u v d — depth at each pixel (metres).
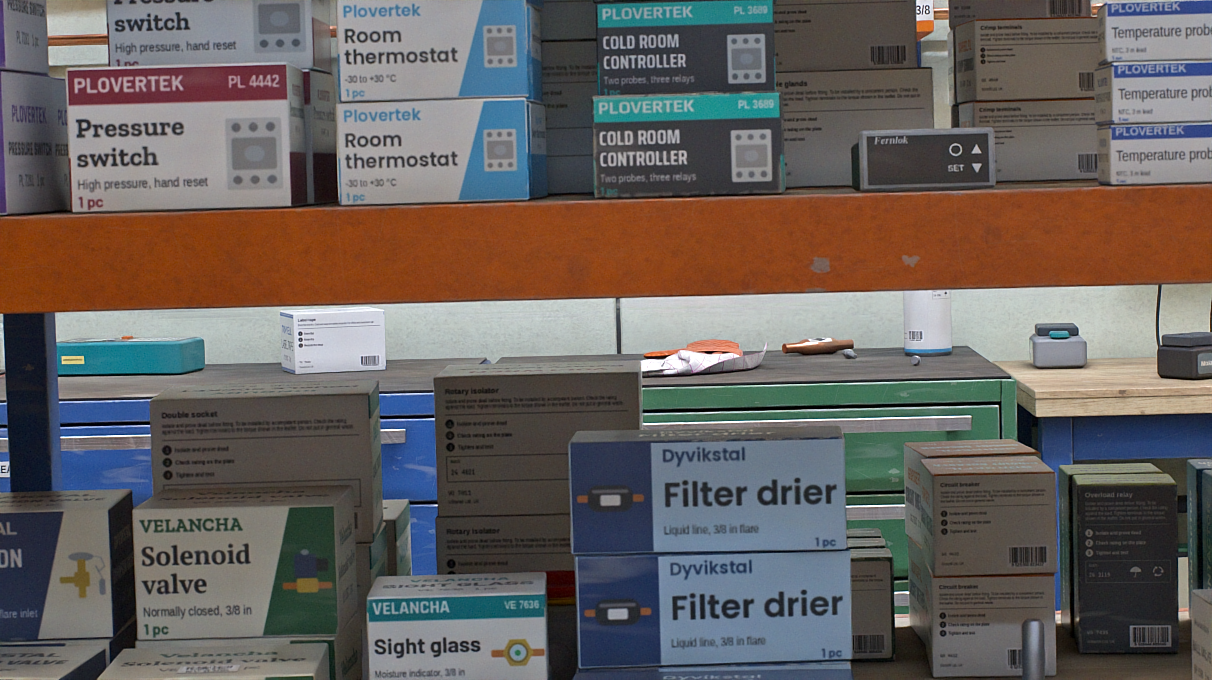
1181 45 1.462
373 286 1.447
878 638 1.952
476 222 1.442
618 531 1.593
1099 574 1.955
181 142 1.510
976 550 1.877
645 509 1.591
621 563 1.589
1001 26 1.897
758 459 1.585
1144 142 1.467
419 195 1.498
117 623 1.671
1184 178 1.466
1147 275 1.430
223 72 1.508
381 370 3.627
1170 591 1.949
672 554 1.591
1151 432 3.329
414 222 1.443
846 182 1.883
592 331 3.829
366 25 1.489
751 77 1.590
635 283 1.441
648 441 1.589
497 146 1.498
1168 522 1.946
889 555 1.953
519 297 1.444
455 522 2.018
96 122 1.508
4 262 1.454
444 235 1.443
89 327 3.858
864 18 1.995
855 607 1.951
